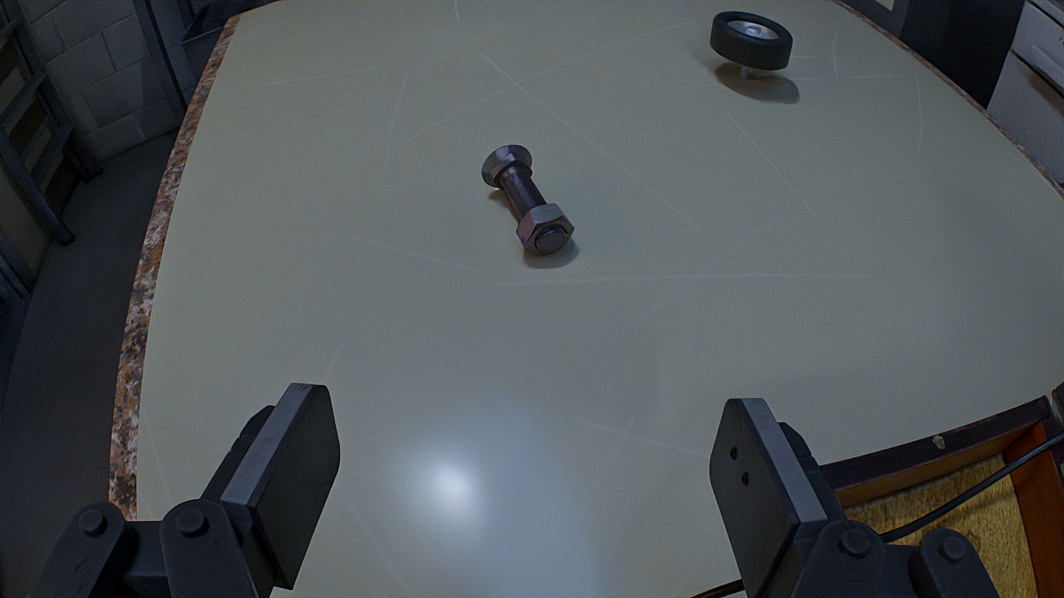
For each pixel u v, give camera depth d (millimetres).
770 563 75
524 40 404
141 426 200
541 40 403
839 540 65
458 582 165
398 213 278
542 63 377
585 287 244
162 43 1197
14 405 1004
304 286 249
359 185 295
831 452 187
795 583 68
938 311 227
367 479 189
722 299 237
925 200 281
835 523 68
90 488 885
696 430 198
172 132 1796
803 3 494
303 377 217
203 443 196
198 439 197
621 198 280
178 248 272
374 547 173
